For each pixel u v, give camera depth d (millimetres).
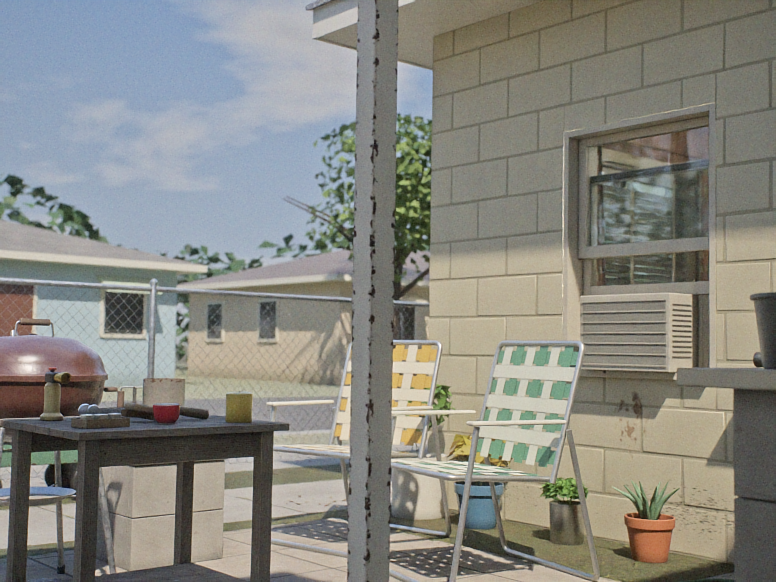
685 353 4300
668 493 4288
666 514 4291
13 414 3213
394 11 2010
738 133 4128
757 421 1771
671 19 4401
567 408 3668
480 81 5266
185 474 3059
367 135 1979
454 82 5413
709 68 4248
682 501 4237
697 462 4191
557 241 4816
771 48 4041
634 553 4080
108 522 3370
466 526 4749
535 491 4838
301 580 3624
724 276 4142
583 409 4648
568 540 4381
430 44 5704
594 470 4583
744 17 4140
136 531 3747
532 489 4852
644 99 4485
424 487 4973
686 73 4330
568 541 4381
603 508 4535
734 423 1804
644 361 4312
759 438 1767
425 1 5007
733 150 4141
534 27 5000
